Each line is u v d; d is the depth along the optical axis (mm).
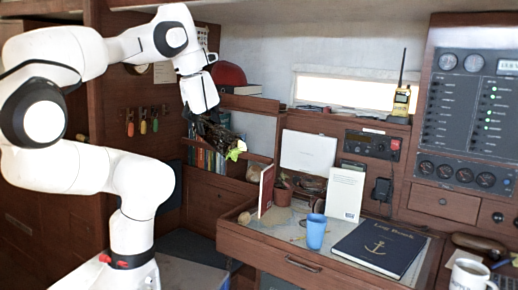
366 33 1557
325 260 1036
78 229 1792
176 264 1104
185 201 1920
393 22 1493
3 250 2439
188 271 1072
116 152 876
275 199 1434
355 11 1259
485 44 1122
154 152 1731
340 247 1109
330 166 1447
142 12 1526
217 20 1762
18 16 1961
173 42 870
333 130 1461
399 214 1367
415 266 1064
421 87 1248
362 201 1443
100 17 1358
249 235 1183
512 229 1166
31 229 2114
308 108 1661
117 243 888
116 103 1500
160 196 829
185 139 1849
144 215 870
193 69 962
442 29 1181
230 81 1699
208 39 1909
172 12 897
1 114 546
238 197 1705
